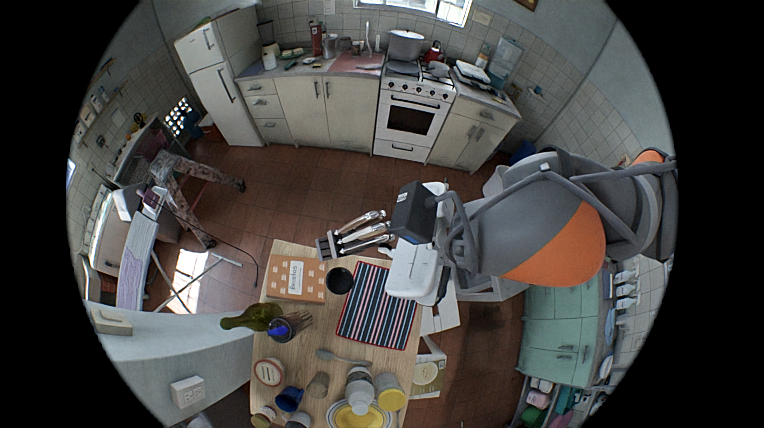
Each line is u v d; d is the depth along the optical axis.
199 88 0.994
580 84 0.838
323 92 1.178
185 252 1.177
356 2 0.930
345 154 1.799
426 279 0.224
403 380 0.447
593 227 0.091
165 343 0.163
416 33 1.038
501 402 0.732
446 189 0.289
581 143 1.004
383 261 0.650
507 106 1.043
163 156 0.783
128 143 0.723
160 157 0.778
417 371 0.660
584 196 0.087
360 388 0.323
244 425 0.320
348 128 1.482
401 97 1.163
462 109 1.137
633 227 0.062
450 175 1.784
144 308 0.744
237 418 0.333
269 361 0.395
